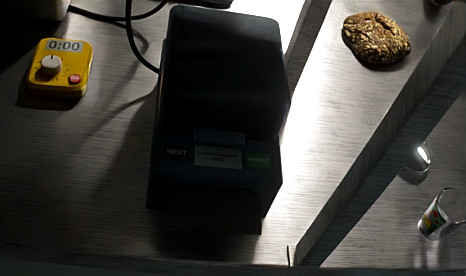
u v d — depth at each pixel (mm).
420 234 539
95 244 460
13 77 572
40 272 720
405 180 587
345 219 403
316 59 701
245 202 460
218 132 467
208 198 456
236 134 469
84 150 526
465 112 697
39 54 576
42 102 557
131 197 501
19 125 530
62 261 470
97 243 461
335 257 501
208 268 481
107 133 547
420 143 320
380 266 503
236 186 461
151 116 575
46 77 555
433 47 275
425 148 619
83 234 464
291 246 496
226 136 466
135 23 677
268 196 476
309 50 589
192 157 456
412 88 297
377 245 519
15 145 512
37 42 618
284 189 545
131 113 572
